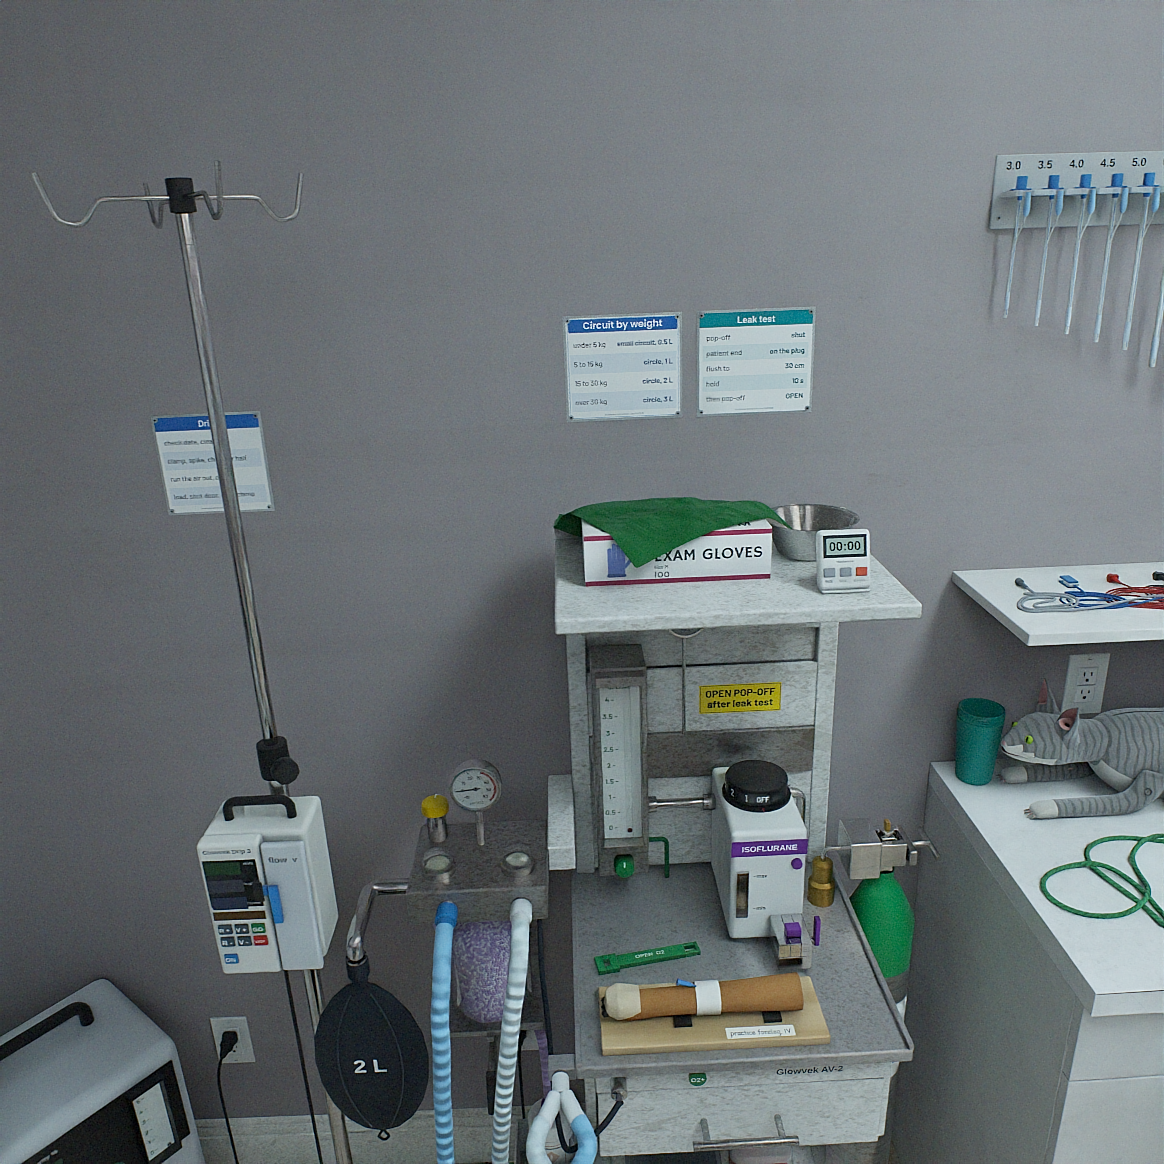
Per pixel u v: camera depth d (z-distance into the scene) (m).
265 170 1.311
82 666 1.557
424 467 1.459
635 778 1.412
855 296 1.388
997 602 1.398
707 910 1.474
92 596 1.516
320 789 1.646
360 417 1.430
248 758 1.622
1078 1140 1.249
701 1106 1.252
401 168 1.315
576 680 1.455
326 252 1.350
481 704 1.598
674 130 1.307
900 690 1.609
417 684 1.583
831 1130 1.273
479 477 1.466
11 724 1.590
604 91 1.288
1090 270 1.383
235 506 1.123
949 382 1.434
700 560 1.201
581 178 1.325
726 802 1.407
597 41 1.267
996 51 1.282
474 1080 1.881
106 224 1.329
